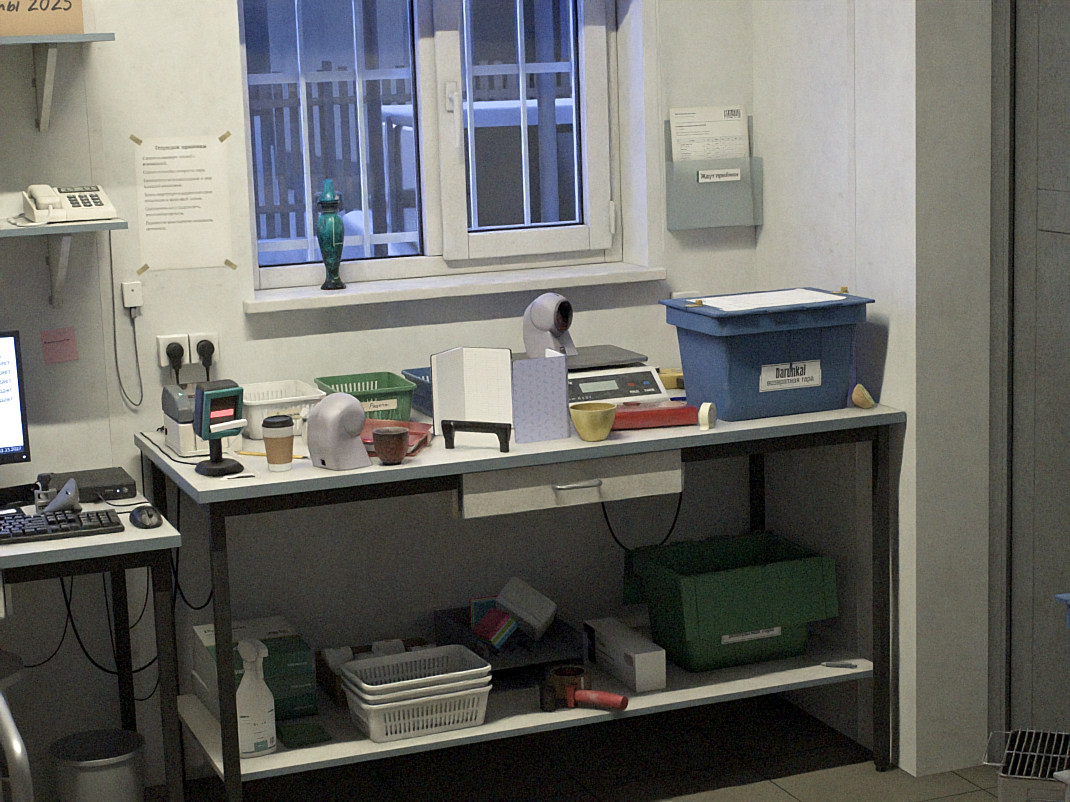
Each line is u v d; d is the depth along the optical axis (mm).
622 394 4651
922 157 4397
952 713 4650
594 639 4755
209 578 4725
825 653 4793
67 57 4427
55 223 4250
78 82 4444
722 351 4422
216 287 4627
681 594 4574
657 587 4753
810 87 4786
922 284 4446
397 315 4798
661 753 4849
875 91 4517
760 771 4709
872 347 4636
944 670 4624
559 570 5058
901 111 4425
